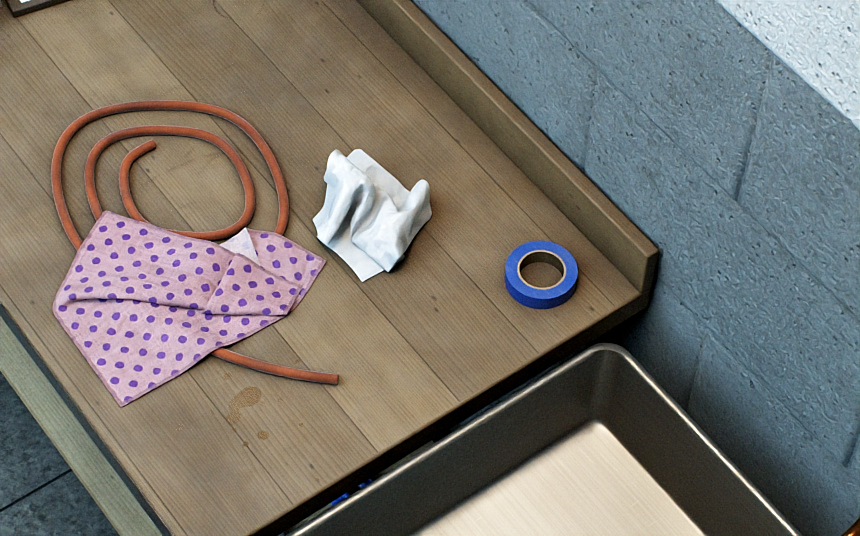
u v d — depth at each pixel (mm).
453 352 2100
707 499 2099
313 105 2300
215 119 2285
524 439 2148
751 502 2015
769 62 1765
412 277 2157
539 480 2180
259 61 2339
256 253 2158
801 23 1690
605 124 2075
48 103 2294
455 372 2085
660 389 2078
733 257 1988
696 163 1961
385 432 2040
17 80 2314
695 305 2107
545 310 2135
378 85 2320
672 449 2110
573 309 2136
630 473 2187
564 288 2128
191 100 2301
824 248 1837
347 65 2338
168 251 2154
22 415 3070
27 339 2104
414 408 2058
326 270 2161
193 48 2349
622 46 1963
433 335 2113
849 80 1673
